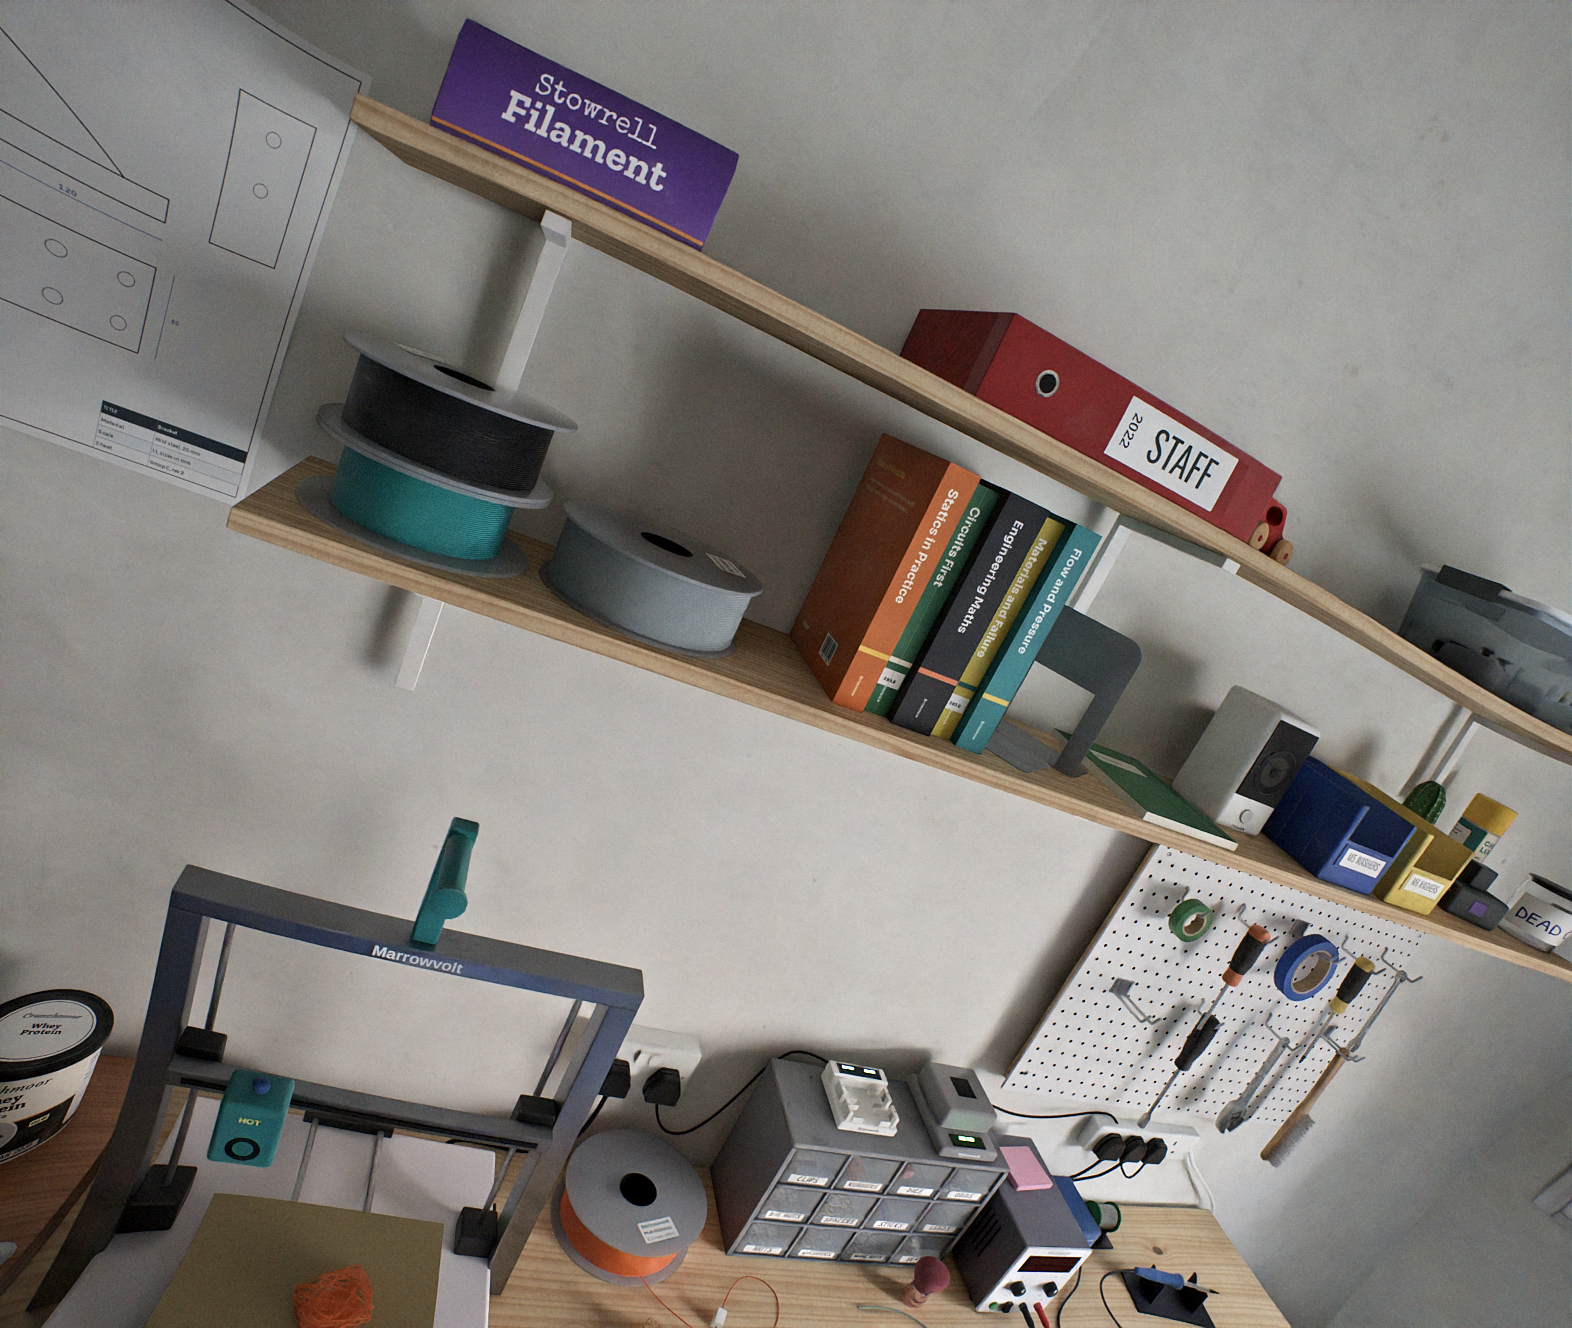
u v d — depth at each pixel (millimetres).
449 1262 967
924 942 1285
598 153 612
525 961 843
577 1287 1066
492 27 754
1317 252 1005
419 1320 834
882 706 879
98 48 714
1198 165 936
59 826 944
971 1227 1344
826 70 827
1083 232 940
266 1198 874
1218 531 832
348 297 815
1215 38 888
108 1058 1038
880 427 976
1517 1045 1794
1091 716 975
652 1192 1185
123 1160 815
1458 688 992
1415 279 1047
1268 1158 1547
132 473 828
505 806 1055
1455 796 1440
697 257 644
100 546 846
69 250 751
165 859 987
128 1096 789
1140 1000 1378
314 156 761
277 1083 776
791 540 1004
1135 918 1303
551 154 606
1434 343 1088
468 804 1044
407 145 578
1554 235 1066
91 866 970
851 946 1258
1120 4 855
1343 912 1418
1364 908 1105
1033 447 758
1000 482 1033
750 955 1224
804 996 1275
